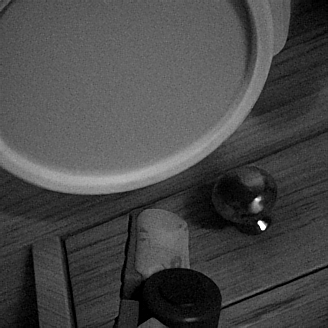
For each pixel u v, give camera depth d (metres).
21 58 0.234
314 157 0.354
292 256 0.314
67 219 0.367
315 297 0.295
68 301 0.338
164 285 0.114
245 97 0.273
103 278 0.343
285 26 0.261
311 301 0.295
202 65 0.261
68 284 0.351
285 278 0.307
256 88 0.270
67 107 0.256
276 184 0.316
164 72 0.258
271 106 0.345
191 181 0.370
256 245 0.325
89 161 0.281
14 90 0.243
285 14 0.257
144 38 0.244
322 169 0.346
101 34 0.237
